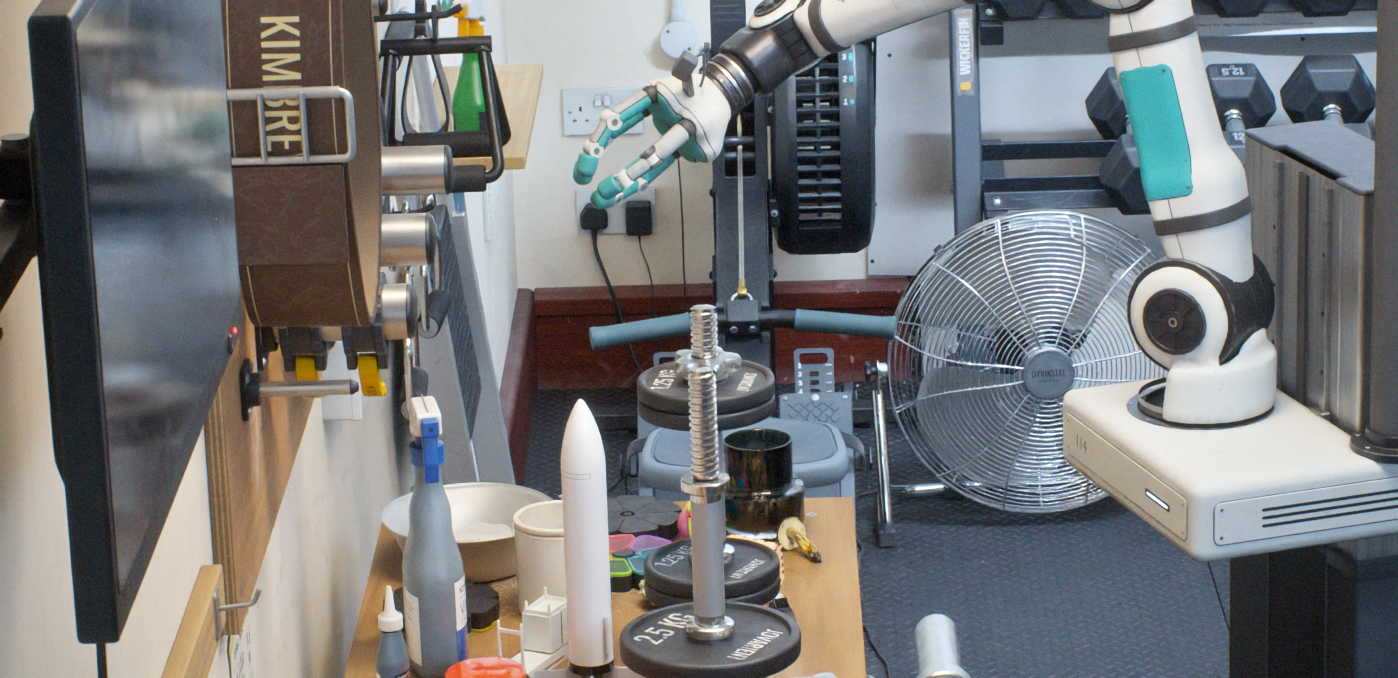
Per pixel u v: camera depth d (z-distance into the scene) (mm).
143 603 3030
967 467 6818
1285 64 7413
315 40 3295
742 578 3857
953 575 6606
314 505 4161
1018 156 7155
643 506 4352
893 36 7404
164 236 2305
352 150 3314
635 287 7545
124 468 2142
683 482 3674
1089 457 4080
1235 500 3859
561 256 7545
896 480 7054
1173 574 6580
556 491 7053
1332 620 4072
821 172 6971
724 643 3711
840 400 6462
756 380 3852
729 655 3683
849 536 4304
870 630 6387
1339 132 4122
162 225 2298
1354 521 3905
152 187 2265
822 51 4166
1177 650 6268
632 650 3691
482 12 5413
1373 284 3883
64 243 2049
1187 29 3954
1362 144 4075
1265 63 7412
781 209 6927
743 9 6935
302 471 4064
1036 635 6346
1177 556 6658
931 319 6800
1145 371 6718
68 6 2038
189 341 2392
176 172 2358
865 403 7331
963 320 6675
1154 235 7510
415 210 4602
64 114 2030
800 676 3937
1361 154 4039
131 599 2157
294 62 3299
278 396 3494
